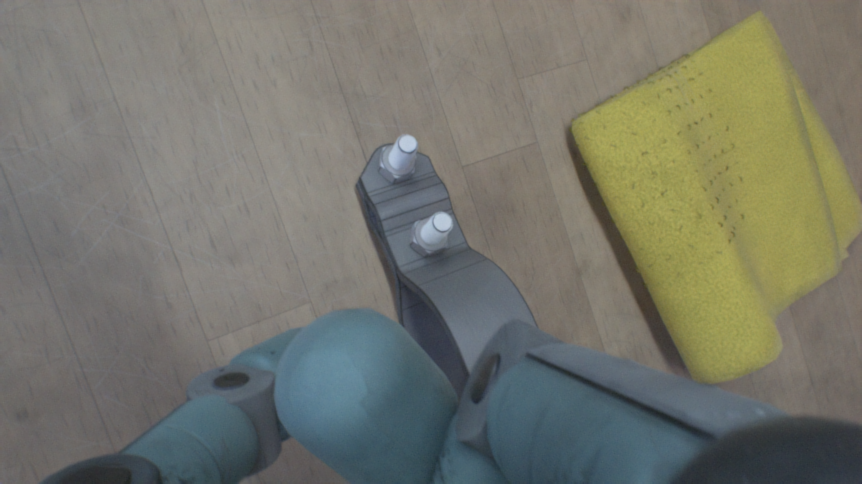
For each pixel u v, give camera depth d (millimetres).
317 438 98
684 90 298
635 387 63
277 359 158
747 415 51
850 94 375
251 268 242
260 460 148
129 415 224
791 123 322
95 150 223
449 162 275
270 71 248
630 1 316
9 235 213
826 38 369
